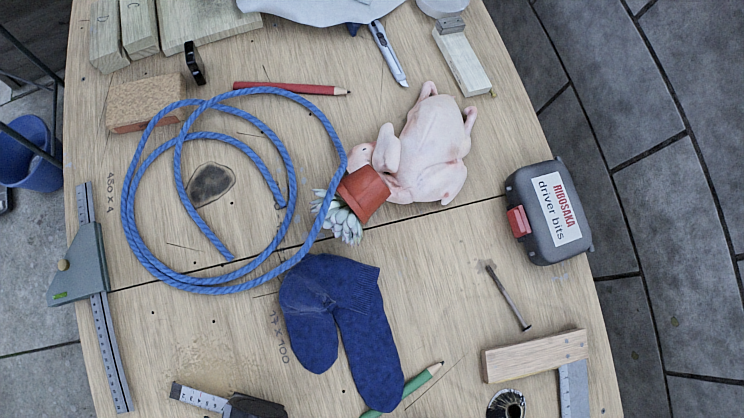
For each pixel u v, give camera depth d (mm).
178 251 441
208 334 425
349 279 435
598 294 835
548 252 434
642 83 566
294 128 482
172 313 426
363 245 460
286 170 471
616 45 595
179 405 405
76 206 440
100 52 443
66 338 1179
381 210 470
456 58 503
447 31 503
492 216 480
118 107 443
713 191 481
